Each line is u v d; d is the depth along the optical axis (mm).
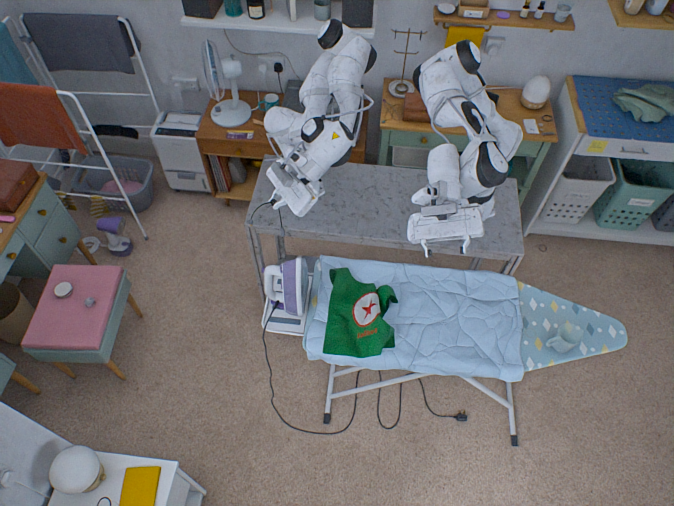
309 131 1473
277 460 2279
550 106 2527
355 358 1642
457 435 2345
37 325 2161
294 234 1948
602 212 2875
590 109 2391
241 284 2820
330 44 1627
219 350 2589
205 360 2557
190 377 2505
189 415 2396
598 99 2430
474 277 1814
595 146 2376
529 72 2588
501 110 2508
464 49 1476
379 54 2602
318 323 1711
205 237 3010
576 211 2890
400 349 1654
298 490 2207
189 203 3165
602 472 2253
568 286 2818
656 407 2424
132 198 2952
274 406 2322
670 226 2880
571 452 2303
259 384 2485
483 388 2237
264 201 2001
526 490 2210
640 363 2554
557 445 2320
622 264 2905
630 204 2725
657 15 2124
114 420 2381
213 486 2216
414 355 1642
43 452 1652
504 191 2035
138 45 2617
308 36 2564
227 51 2692
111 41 2549
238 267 2886
